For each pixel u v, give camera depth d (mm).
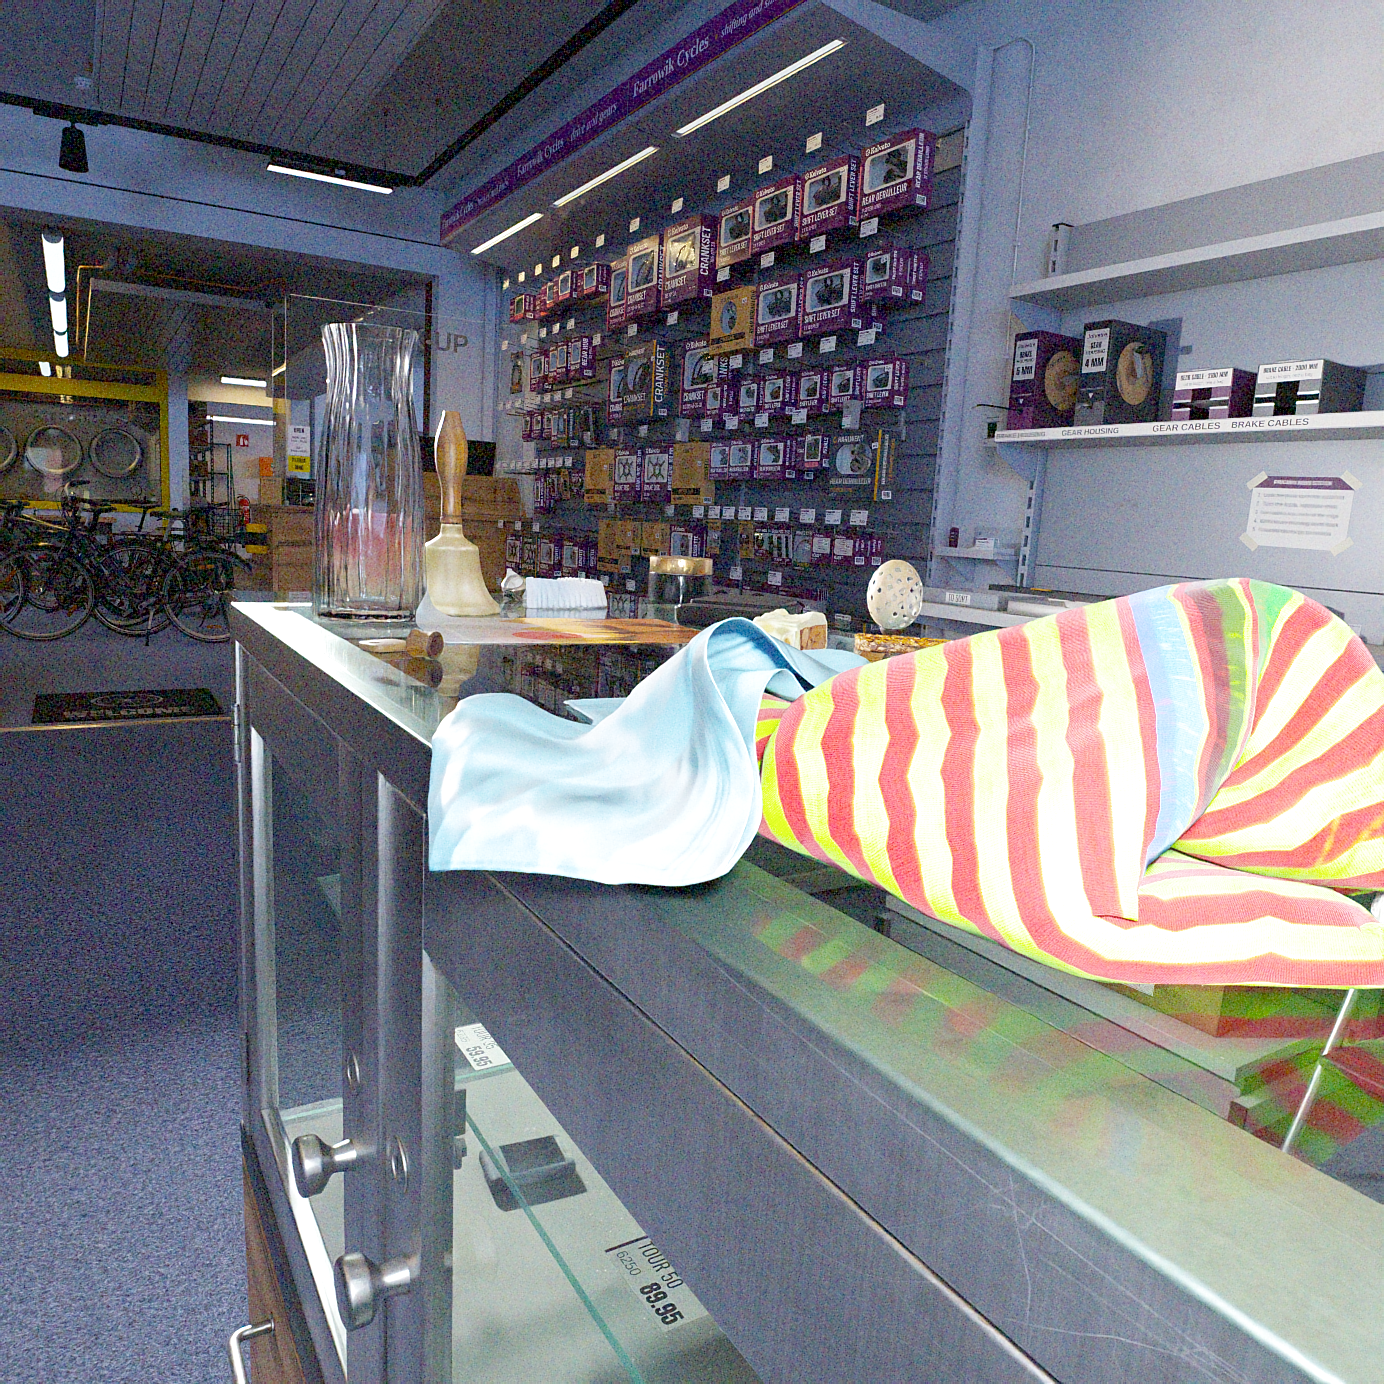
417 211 5637
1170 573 2344
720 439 3878
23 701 5018
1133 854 179
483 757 315
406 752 424
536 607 885
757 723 267
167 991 2164
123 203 4912
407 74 4138
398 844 451
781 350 3527
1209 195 2219
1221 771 196
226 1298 1332
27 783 3627
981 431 2859
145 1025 2018
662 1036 250
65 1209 1478
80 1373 1197
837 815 218
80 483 7002
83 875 2789
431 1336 461
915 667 237
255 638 771
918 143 2690
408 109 4511
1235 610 213
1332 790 198
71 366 12399
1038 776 196
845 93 2857
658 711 310
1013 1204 151
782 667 311
